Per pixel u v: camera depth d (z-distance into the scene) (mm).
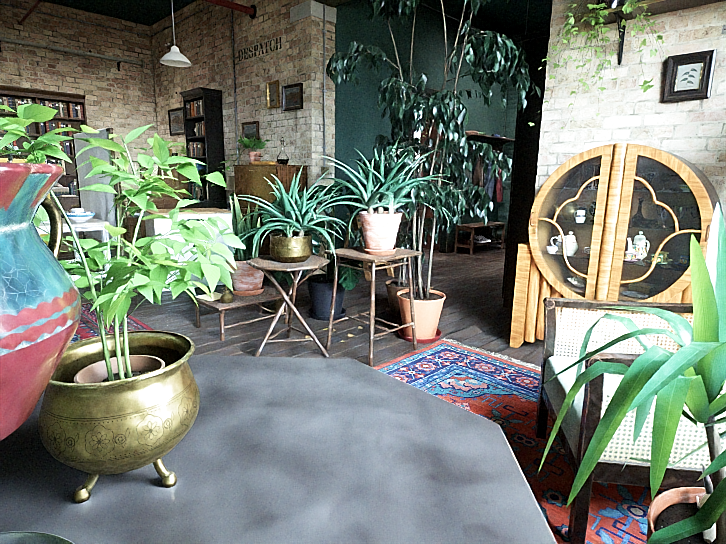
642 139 2803
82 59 6884
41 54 6529
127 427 571
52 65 6639
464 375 2748
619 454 1418
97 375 669
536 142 3823
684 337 1041
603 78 2906
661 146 2737
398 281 3917
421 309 3215
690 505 1208
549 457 1953
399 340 3339
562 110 3111
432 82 6287
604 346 1109
